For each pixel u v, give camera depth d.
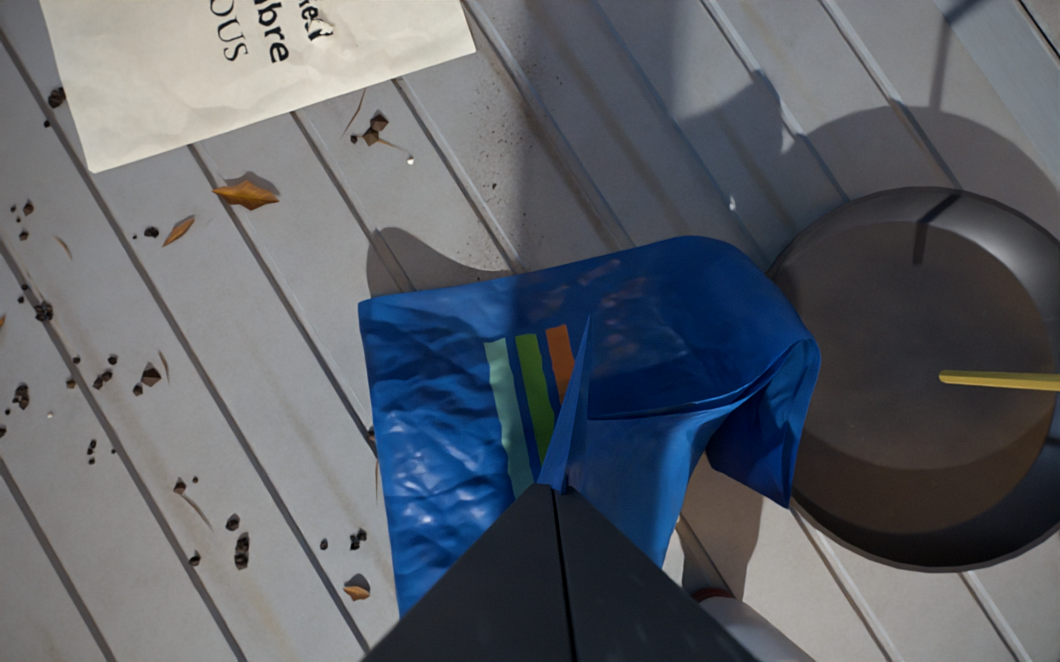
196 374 0.348
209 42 0.360
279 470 0.345
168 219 0.354
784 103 0.363
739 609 0.295
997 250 0.350
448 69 0.362
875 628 0.346
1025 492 0.339
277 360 0.349
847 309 0.351
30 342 0.348
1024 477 0.345
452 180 0.357
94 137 0.354
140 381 0.347
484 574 0.090
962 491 0.344
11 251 0.355
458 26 0.362
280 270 0.353
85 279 0.351
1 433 0.343
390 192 0.356
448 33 0.362
